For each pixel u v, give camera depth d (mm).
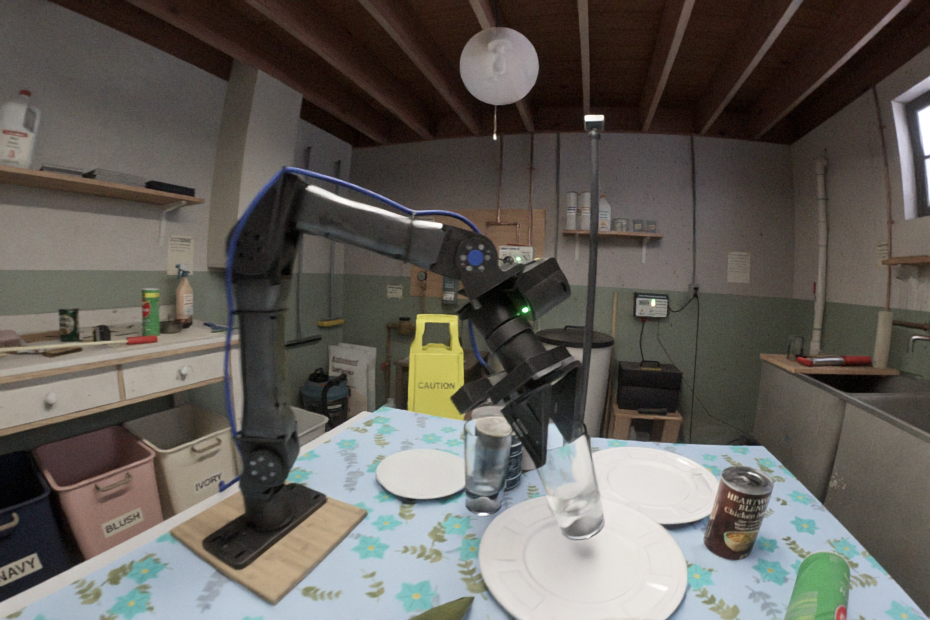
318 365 2626
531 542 425
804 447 904
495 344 420
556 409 448
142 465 913
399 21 1355
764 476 379
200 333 1209
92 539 686
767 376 1246
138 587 242
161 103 1279
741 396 2017
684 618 278
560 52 1768
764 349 1966
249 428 371
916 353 845
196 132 1503
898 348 951
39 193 829
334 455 650
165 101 1297
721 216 2035
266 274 356
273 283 395
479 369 2560
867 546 503
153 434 1250
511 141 2436
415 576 365
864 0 715
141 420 1202
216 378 1194
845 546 309
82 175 874
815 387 897
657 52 1528
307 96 1909
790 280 1898
